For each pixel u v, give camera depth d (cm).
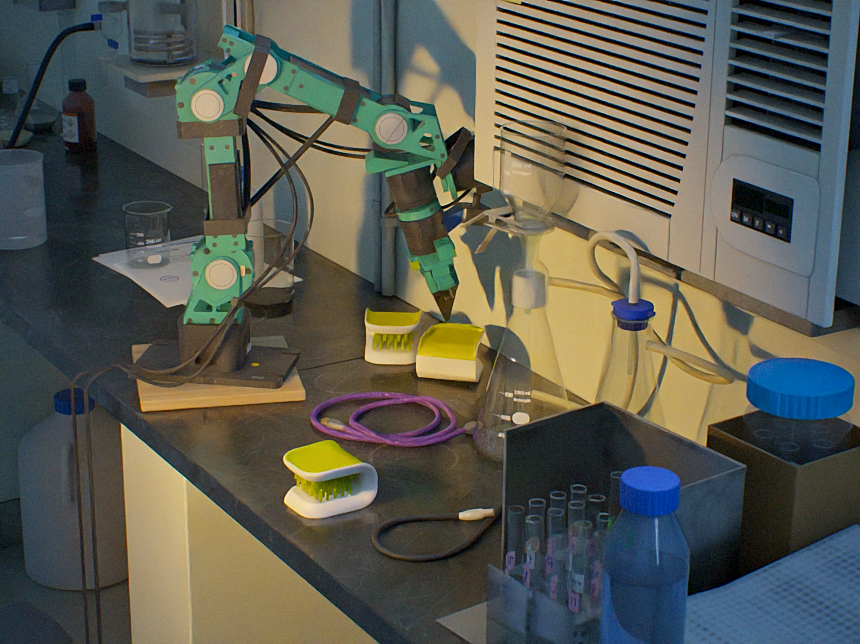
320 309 280.0
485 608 192.5
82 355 261.0
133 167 355.9
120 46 364.6
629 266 234.0
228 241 243.1
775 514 184.8
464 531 209.7
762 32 188.1
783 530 184.2
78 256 303.5
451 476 223.7
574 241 243.4
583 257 242.3
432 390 249.7
